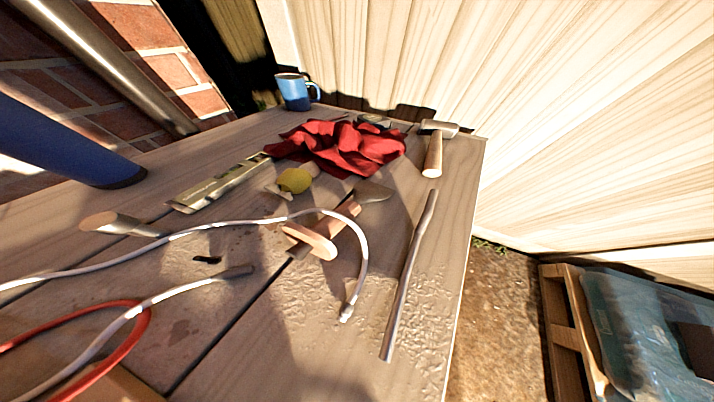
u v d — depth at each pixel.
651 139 0.380
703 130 0.339
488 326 0.759
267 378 0.141
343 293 0.187
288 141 0.308
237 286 0.185
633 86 0.323
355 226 0.202
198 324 0.162
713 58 0.271
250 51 1.442
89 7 0.258
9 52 0.230
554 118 0.412
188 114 0.421
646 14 0.259
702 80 0.291
